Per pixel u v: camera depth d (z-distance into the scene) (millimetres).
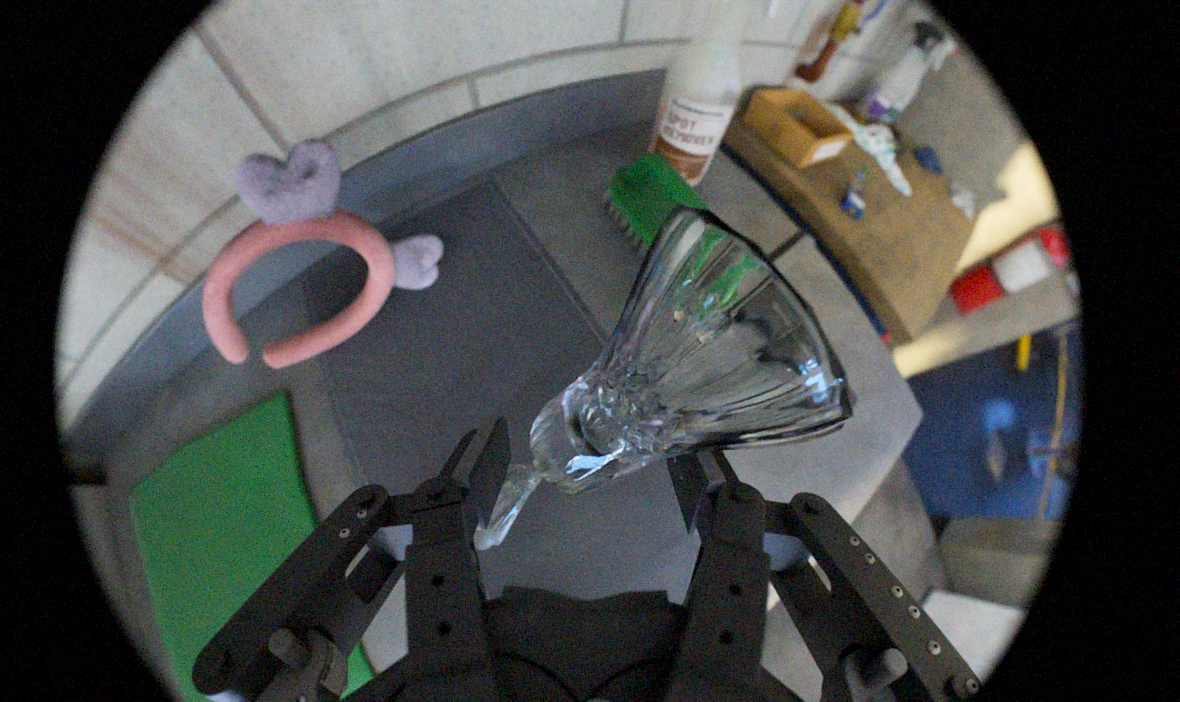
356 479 246
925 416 1218
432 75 224
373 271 234
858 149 473
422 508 66
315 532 55
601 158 363
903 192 443
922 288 368
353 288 299
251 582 204
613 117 365
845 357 298
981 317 615
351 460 251
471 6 179
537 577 231
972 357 1357
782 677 874
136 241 141
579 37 252
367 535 60
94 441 189
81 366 145
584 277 309
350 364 276
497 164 350
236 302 266
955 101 389
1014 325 506
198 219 181
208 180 164
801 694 840
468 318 292
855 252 376
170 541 200
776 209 356
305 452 250
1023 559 535
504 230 323
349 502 66
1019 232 398
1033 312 432
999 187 401
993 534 743
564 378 279
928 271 382
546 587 228
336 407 263
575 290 304
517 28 217
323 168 136
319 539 54
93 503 176
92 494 179
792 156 411
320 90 176
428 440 260
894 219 412
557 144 370
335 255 312
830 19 299
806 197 402
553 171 353
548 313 296
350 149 242
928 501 1084
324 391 268
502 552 236
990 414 1240
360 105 210
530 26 220
